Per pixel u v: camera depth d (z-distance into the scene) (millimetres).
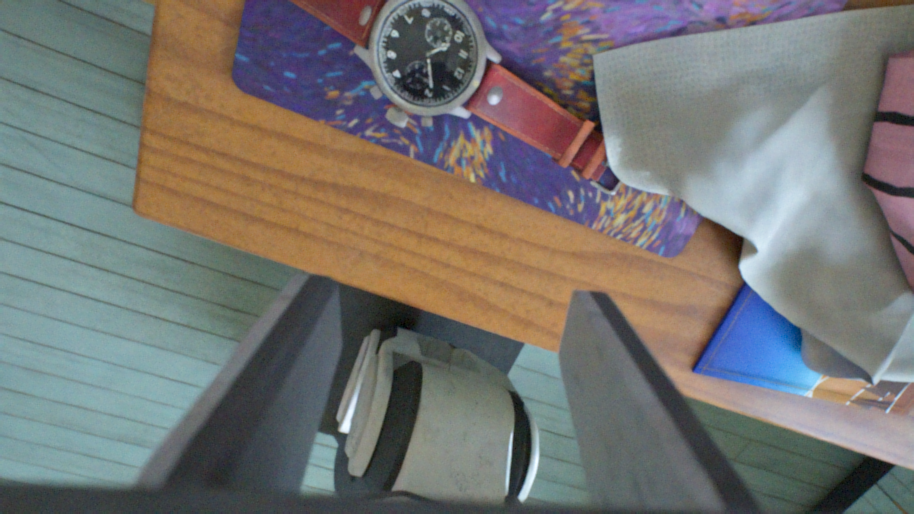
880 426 291
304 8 179
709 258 236
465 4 156
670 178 192
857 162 212
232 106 198
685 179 189
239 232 222
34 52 851
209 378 1181
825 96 198
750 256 213
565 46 190
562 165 200
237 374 64
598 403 79
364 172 212
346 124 200
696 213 223
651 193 218
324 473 1340
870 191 219
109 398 1198
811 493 1445
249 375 63
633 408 65
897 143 193
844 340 226
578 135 194
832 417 287
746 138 194
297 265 231
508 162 210
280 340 72
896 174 195
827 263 231
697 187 190
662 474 56
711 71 192
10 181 951
